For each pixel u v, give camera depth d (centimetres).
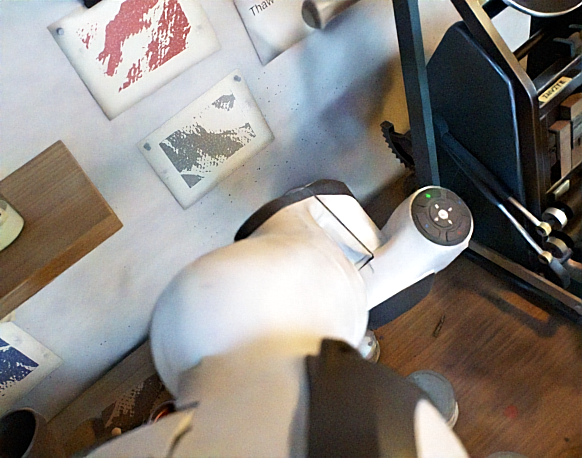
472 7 60.6
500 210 80.8
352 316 33.9
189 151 88.4
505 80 62.7
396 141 81.3
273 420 21.2
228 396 24.3
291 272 29.5
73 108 75.9
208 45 82.1
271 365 25.1
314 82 96.2
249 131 92.9
